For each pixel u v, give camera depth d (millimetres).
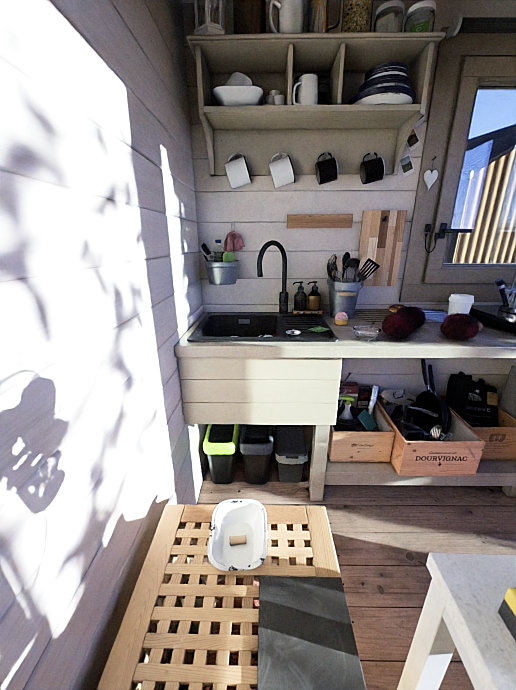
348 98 1294
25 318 424
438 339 1170
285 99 1257
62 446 508
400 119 1227
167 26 1030
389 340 1160
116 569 686
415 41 1062
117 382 693
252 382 1187
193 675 548
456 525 1380
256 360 1153
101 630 622
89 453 583
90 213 582
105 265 649
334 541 1310
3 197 386
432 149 1349
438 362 1732
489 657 373
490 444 1495
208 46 1090
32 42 432
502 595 439
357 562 1223
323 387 1189
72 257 529
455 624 427
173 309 1119
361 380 1782
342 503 1501
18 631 411
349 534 1341
